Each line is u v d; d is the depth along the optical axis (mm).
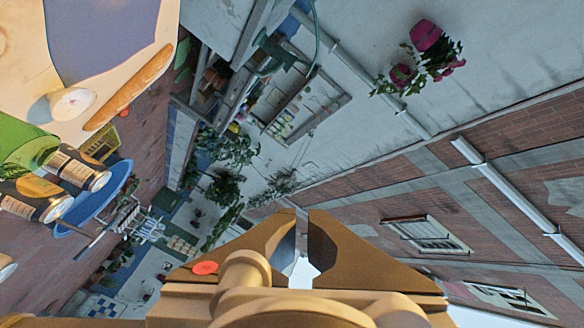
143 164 4066
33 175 427
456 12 1621
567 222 2717
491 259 4008
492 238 3535
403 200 3740
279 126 3238
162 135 3963
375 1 1766
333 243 108
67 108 438
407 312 51
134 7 449
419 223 4223
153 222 6313
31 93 379
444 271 5217
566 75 1653
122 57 511
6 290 2635
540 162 2263
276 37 2264
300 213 6122
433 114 2293
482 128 2246
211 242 7552
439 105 2195
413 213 3911
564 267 3370
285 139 3656
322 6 1951
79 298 6400
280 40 2226
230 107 2637
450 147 2571
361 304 55
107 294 6952
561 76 1667
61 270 3892
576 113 1848
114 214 4515
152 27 536
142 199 6091
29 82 365
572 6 1403
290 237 132
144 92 2388
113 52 477
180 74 2863
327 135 3213
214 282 78
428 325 51
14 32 305
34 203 405
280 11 1696
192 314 68
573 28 1469
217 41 1594
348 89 2489
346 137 3084
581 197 2391
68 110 440
